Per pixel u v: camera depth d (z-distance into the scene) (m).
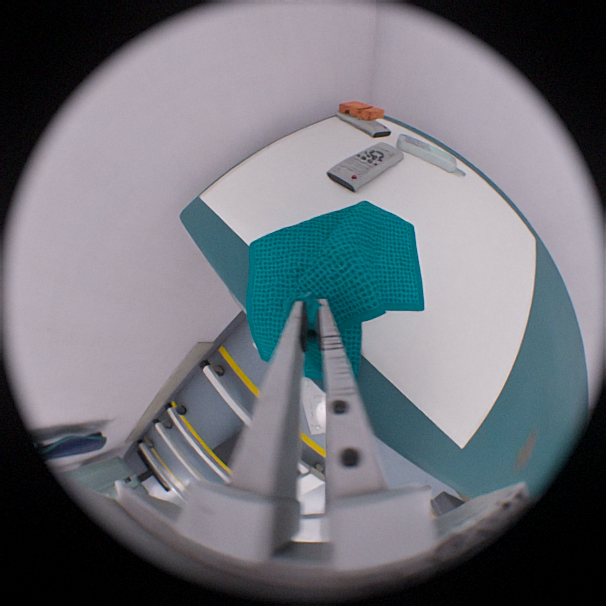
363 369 0.158
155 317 0.418
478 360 0.138
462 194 0.194
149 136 0.126
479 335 0.145
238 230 0.213
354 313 0.150
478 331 0.146
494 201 0.185
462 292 0.161
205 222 0.227
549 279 0.128
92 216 0.127
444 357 0.148
